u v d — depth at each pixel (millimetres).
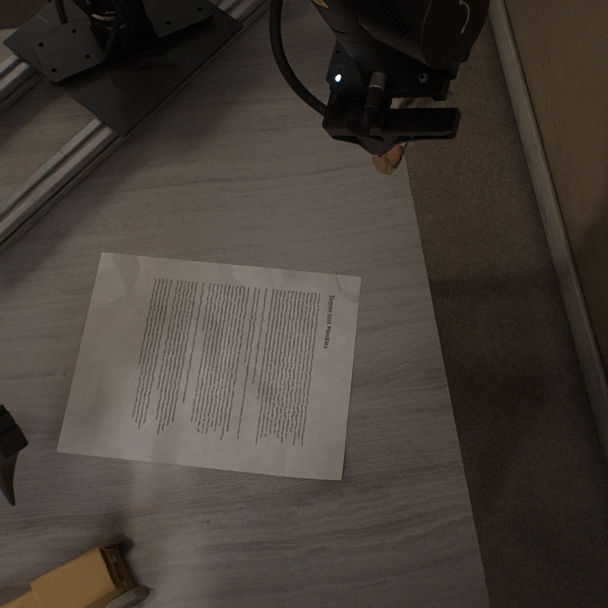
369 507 776
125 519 777
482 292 1791
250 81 964
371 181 910
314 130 937
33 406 821
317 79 963
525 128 1890
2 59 984
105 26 895
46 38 936
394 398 816
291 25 994
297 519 774
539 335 1750
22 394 826
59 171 888
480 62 2022
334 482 786
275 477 789
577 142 1631
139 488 788
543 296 1784
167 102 956
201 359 835
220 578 755
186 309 856
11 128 947
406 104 665
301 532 769
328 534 768
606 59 1458
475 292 1791
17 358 841
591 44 1514
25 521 779
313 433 803
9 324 855
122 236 891
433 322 845
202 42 942
